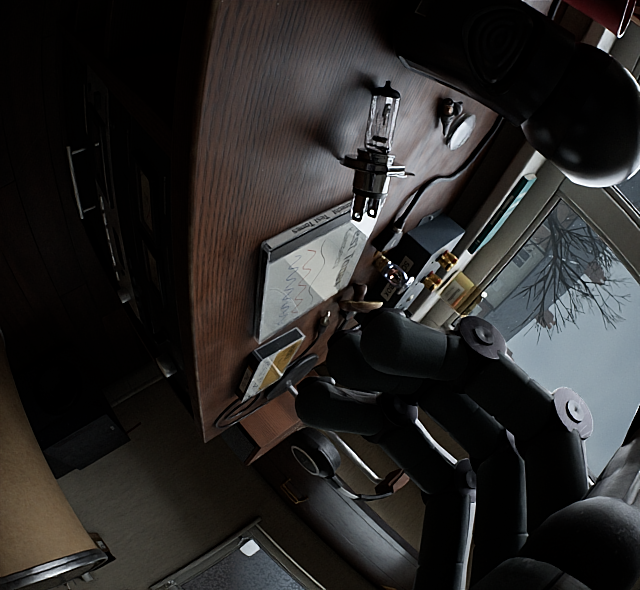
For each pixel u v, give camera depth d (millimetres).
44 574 374
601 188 485
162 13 217
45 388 1130
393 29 142
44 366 1166
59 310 1126
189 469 1642
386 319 74
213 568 1461
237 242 215
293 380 608
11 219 724
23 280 895
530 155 400
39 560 400
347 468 1014
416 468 91
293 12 110
